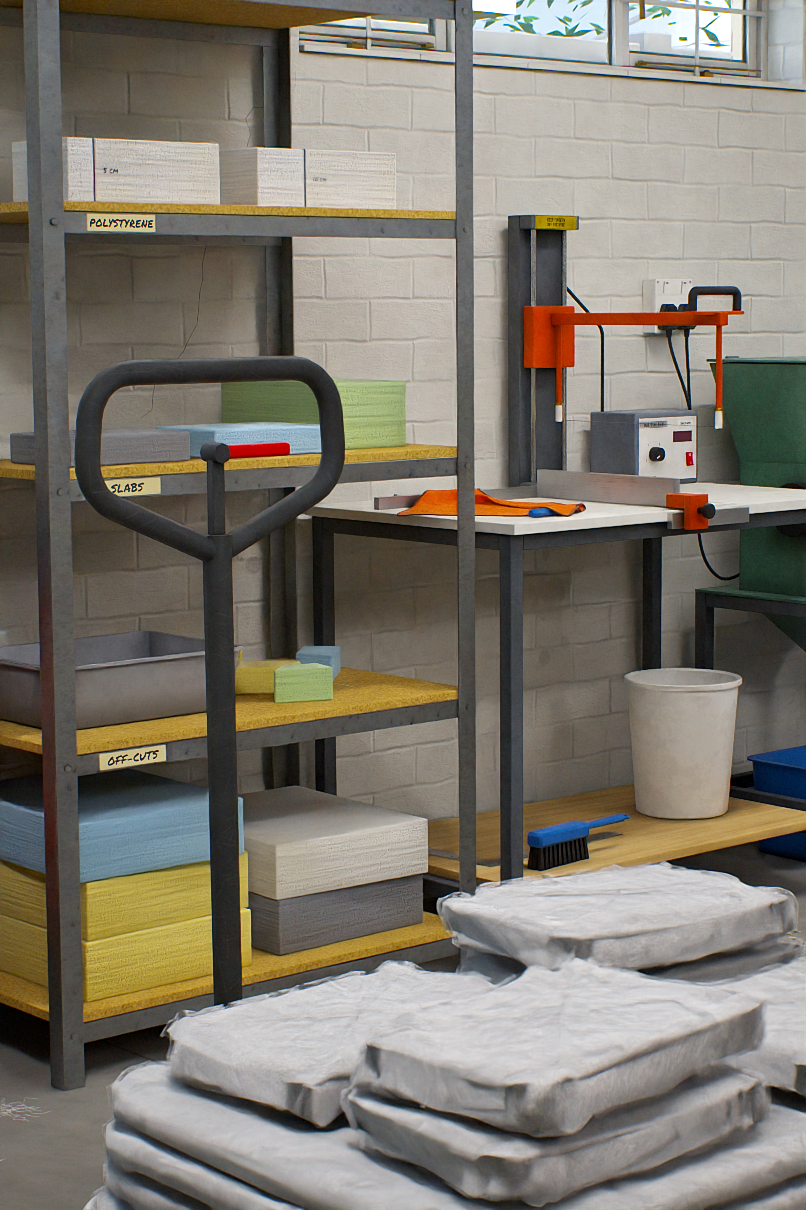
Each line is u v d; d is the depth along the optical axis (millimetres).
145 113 4584
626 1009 1978
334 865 4369
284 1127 2022
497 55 5314
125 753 3982
